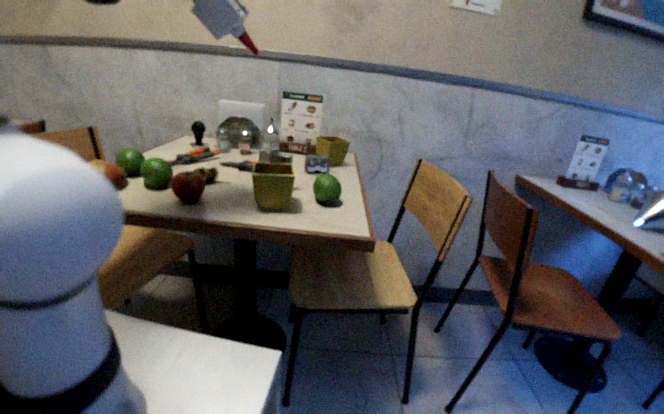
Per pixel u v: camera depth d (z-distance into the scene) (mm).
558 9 1048
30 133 929
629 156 1268
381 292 899
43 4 1020
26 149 181
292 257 1014
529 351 1299
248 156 1018
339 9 1059
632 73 1129
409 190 1107
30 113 1181
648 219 803
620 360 1273
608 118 1204
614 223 847
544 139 1241
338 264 1009
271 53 1108
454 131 1230
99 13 1044
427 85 1162
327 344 1232
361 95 1176
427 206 987
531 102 1183
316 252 1061
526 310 887
